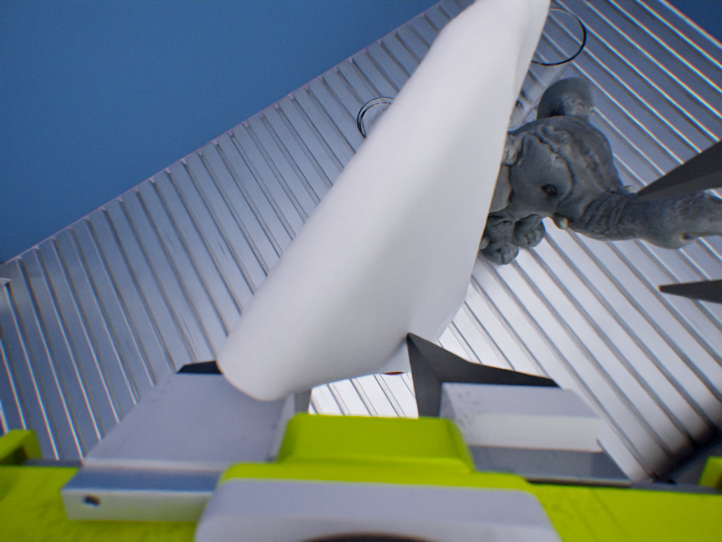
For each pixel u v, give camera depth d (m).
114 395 0.486
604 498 0.069
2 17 0.308
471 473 0.051
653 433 0.407
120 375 0.484
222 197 0.540
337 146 0.540
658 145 0.491
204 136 0.549
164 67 0.421
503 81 0.081
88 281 0.527
